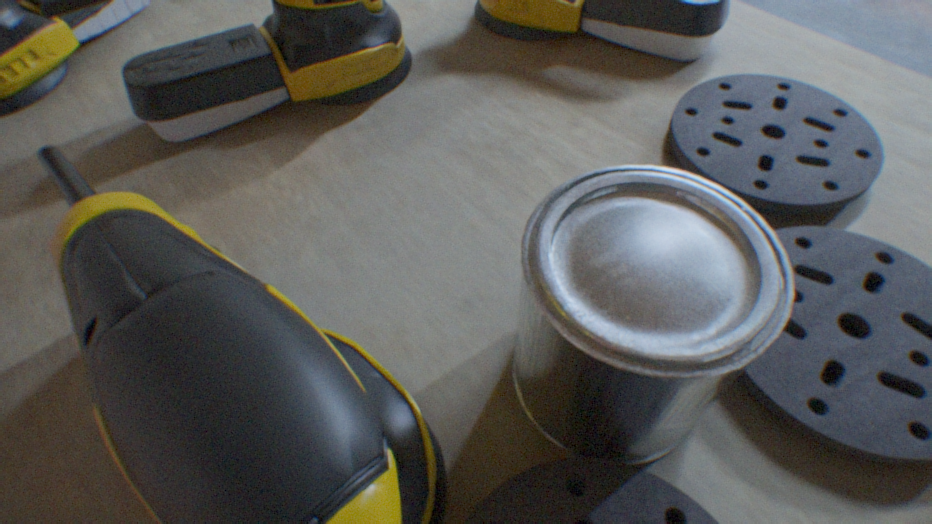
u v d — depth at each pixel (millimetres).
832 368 296
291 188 417
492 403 305
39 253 389
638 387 201
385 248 377
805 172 375
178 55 438
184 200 415
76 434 306
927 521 259
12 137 472
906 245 357
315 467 141
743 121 410
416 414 258
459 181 413
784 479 274
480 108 465
